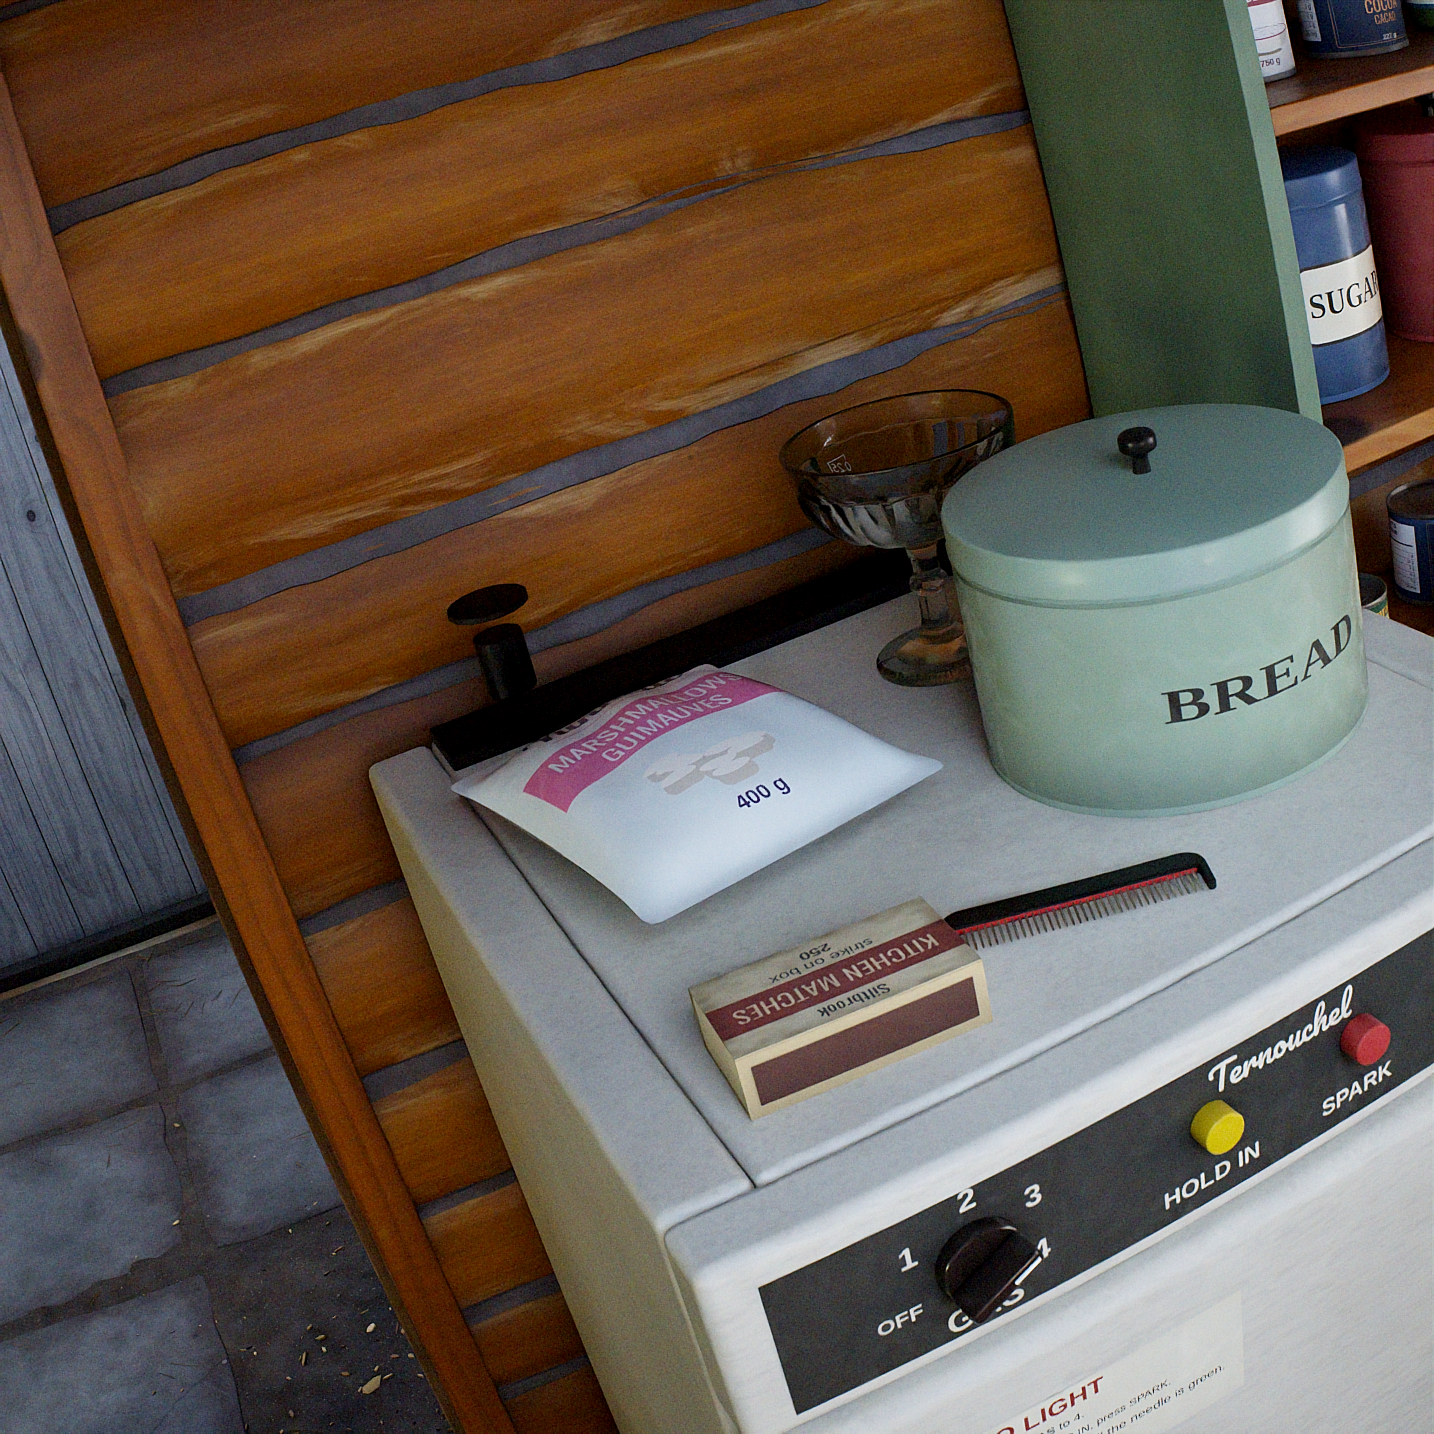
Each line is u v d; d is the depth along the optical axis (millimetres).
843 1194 733
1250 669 897
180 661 1245
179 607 1248
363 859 1333
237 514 1234
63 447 1181
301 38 1163
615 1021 903
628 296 1285
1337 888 830
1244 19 1066
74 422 1180
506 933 1013
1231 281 1174
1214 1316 806
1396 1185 829
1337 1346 854
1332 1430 879
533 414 1285
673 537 1344
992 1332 783
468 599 1247
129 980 4111
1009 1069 781
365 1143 1387
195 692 1254
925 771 978
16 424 3969
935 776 1048
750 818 954
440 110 1215
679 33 1254
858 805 963
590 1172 896
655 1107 827
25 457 3994
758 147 1289
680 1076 848
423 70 1202
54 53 1116
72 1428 2675
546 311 1269
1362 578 1353
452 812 1173
